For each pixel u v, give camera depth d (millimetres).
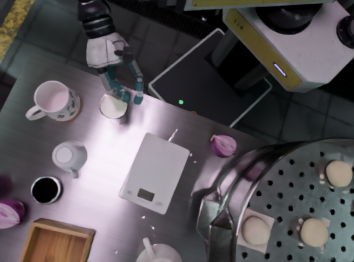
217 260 498
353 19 600
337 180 585
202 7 485
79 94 701
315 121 1682
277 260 561
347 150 627
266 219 571
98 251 647
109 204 668
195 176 712
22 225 632
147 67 1574
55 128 678
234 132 748
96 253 646
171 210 688
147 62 1579
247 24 603
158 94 1298
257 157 612
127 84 1540
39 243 622
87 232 616
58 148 606
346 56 605
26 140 663
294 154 605
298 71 583
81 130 687
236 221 488
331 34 609
